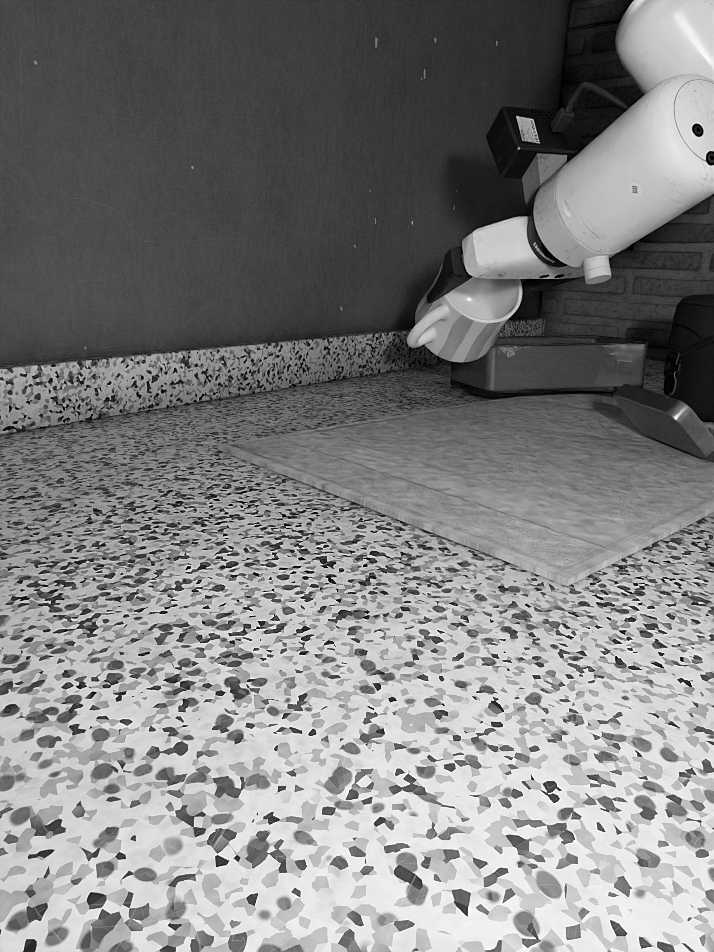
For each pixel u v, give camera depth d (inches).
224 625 11.75
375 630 11.74
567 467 21.09
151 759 8.55
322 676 10.39
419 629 11.81
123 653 10.82
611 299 50.06
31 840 7.29
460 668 10.70
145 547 14.79
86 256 25.31
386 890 6.85
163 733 9.03
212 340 30.50
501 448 23.00
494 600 12.92
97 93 24.32
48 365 24.25
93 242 25.40
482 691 10.14
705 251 45.54
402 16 35.28
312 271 34.27
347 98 33.58
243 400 30.35
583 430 25.98
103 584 13.07
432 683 10.30
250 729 9.17
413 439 23.87
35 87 22.71
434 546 15.31
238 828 7.55
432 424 26.18
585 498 18.29
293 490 18.73
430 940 6.35
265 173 30.76
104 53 24.19
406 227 39.18
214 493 18.30
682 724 9.51
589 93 47.89
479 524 16.17
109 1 23.92
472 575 13.93
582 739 9.16
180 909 6.58
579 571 13.87
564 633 11.82
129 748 8.73
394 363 39.63
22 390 23.73
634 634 11.85
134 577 13.39
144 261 27.15
